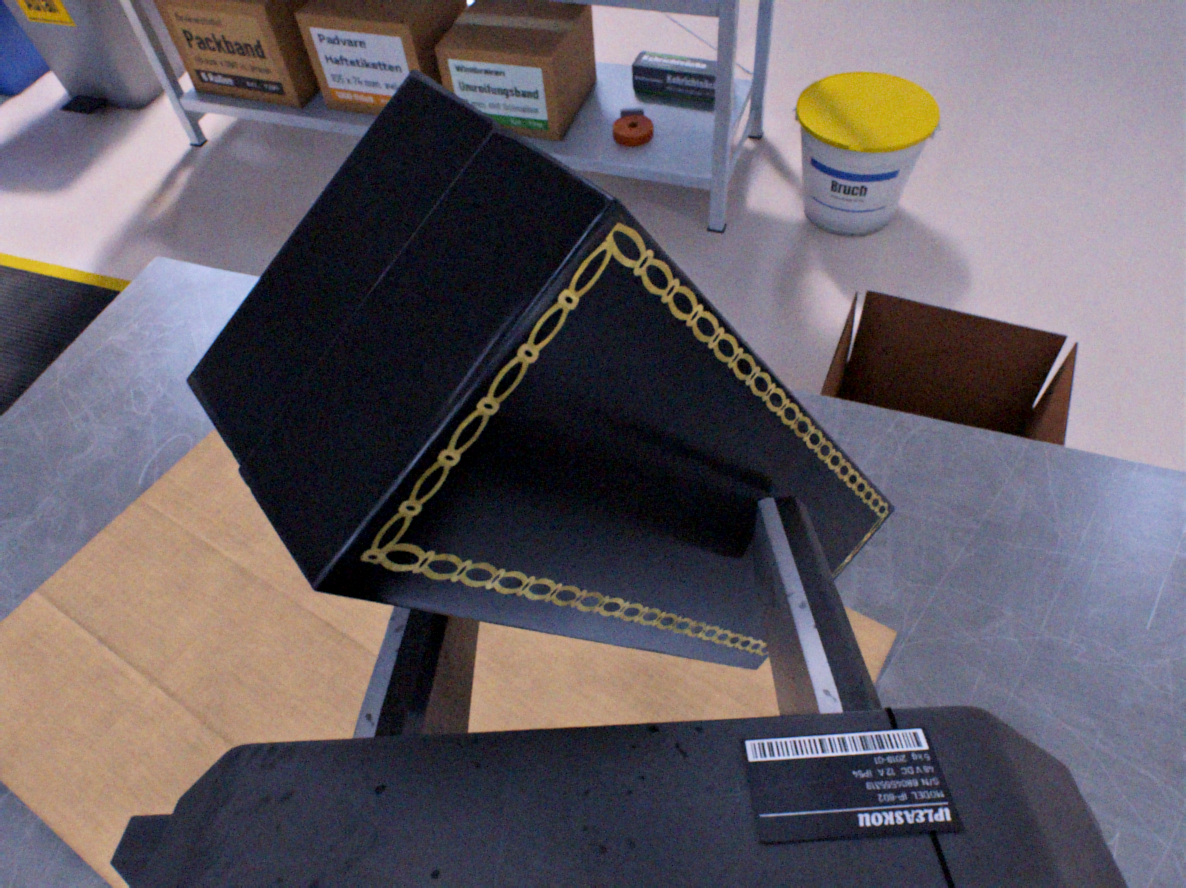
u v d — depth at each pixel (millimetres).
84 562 483
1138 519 462
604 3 1611
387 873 88
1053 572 446
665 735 99
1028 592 440
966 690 411
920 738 96
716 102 1692
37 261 2034
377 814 93
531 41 1851
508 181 99
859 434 509
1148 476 478
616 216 92
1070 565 448
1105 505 469
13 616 464
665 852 88
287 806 95
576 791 94
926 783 91
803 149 1821
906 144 1675
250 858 90
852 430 511
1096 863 92
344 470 99
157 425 549
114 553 486
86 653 448
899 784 91
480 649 436
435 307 99
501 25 1903
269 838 92
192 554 482
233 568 475
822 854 86
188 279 637
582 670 425
